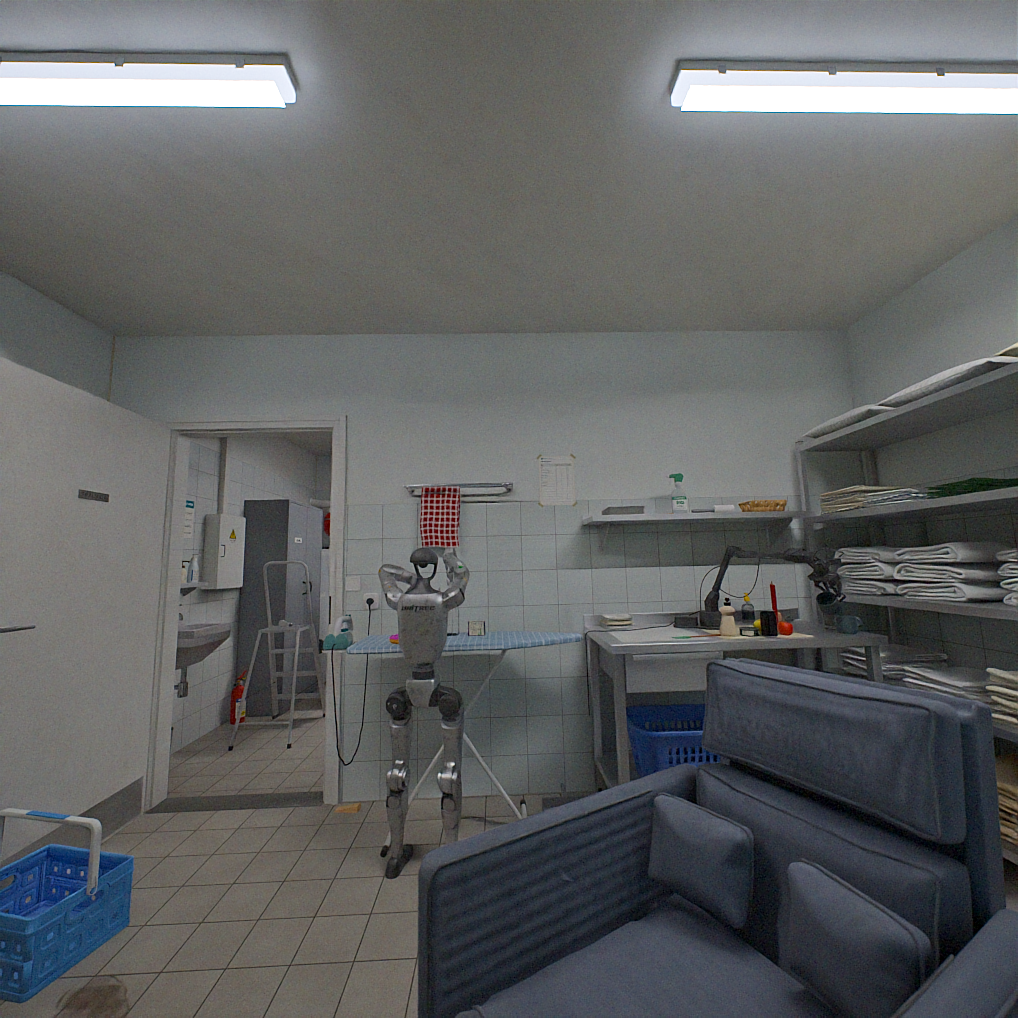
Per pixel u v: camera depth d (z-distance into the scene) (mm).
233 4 1146
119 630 2242
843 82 1312
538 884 993
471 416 2752
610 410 2785
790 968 840
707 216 1901
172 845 2100
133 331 2695
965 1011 584
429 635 1935
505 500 2693
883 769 875
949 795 817
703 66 1299
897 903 804
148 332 2711
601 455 2747
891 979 693
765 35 1244
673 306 2577
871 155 1629
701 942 959
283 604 4008
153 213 1809
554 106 1424
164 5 1144
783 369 2855
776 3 1173
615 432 2768
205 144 1521
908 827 835
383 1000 1327
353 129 1482
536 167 1643
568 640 2229
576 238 2011
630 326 2786
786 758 1025
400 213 1842
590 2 1161
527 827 1014
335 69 1302
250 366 2748
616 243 2050
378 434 2720
